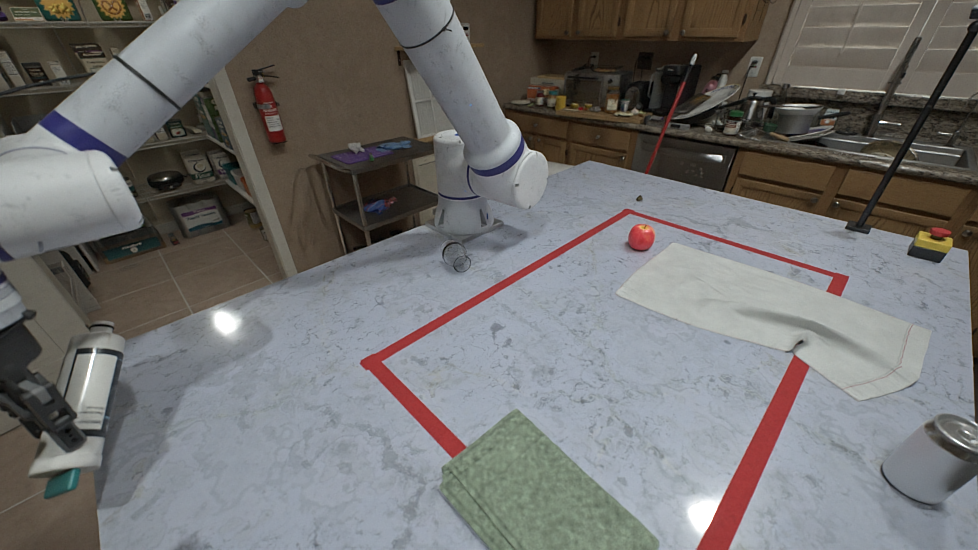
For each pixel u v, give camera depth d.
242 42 0.597
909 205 1.767
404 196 2.606
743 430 0.633
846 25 2.085
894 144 1.940
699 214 1.341
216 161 3.058
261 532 0.515
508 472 0.562
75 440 0.472
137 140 0.545
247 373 0.753
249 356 0.791
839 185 1.928
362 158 2.147
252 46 1.879
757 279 0.996
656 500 0.542
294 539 0.507
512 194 0.987
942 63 1.904
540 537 0.490
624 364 0.758
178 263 2.866
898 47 1.988
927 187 1.704
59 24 2.480
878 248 1.126
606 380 0.725
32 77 2.270
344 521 0.525
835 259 1.078
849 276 1.006
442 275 1.038
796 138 2.092
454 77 0.742
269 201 2.195
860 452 0.598
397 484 0.566
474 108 0.807
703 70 2.646
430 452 0.608
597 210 1.382
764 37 2.354
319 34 2.063
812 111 2.067
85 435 0.484
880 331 0.825
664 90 2.698
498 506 0.523
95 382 0.517
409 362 0.771
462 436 0.631
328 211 2.488
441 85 0.754
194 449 0.618
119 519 0.531
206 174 3.035
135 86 0.517
